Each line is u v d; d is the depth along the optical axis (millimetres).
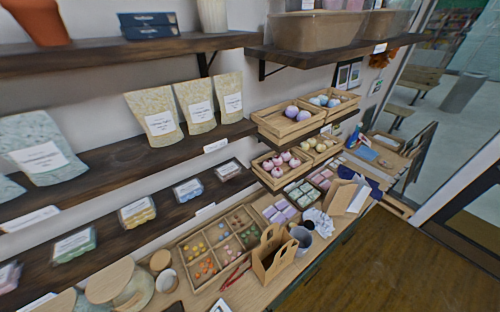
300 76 905
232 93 583
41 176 398
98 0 395
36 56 250
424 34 847
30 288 487
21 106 409
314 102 919
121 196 669
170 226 623
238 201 1168
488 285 1543
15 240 540
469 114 4038
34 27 285
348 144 1659
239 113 637
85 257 547
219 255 955
